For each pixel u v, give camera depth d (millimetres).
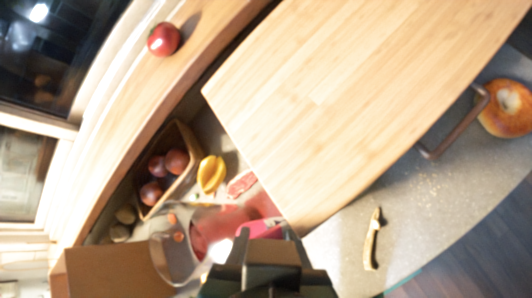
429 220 275
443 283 792
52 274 445
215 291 96
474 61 136
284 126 222
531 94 195
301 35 238
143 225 646
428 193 285
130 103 383
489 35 130
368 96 183
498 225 721
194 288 475
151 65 372
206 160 486
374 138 172
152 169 550
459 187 261
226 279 109
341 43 209
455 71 144
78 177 502
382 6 192
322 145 196
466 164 262
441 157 285
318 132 201
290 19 254
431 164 292
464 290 727
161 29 289
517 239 651
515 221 677
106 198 408
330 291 100
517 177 214
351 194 172
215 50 303
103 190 385
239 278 112
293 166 206
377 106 176
